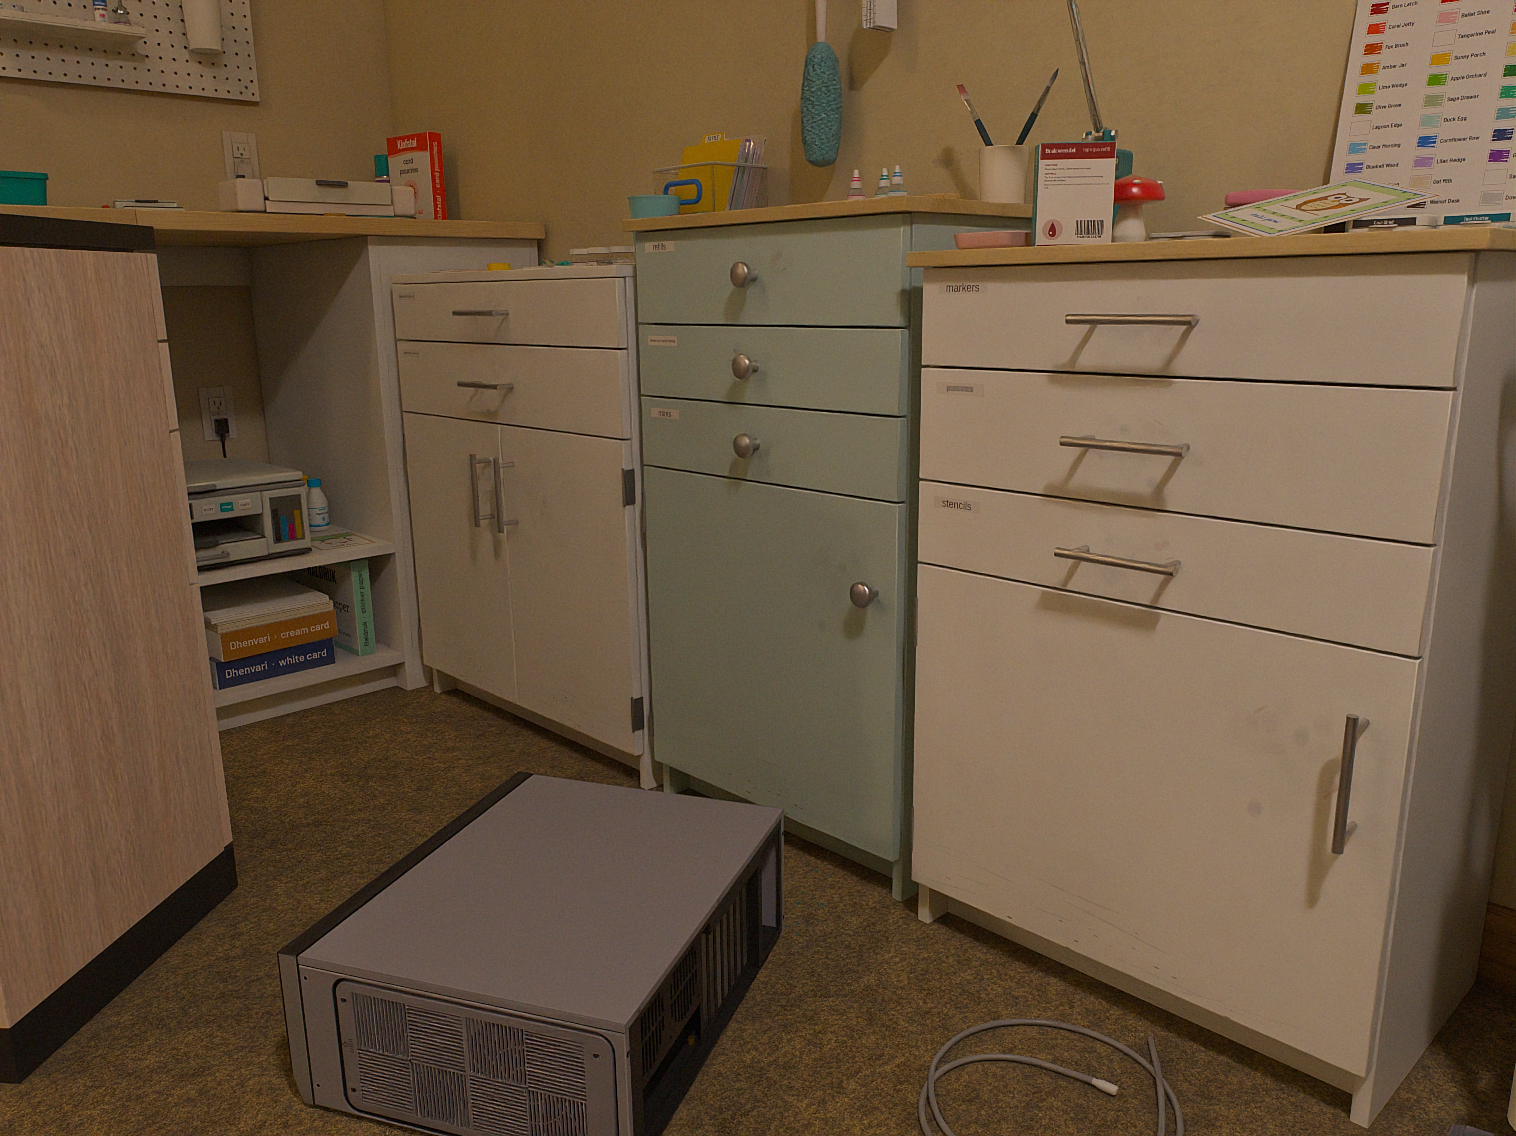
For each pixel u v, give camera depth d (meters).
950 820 1.348
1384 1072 1.080
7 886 1.137
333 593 2.294
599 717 1.852
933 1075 1.134
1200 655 1.089
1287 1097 1.114
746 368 1.448
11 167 2.197
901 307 1.294
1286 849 1.061
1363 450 0.954
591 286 1.673
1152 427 1.084
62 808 1.211
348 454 2.309
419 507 2.168
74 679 1.226
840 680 1.463
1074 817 1.222
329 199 2.234
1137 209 1.199
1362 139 1.218
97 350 1.254
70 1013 1.228
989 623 1.258
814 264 1.374
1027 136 1.528
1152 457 1.089
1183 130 1.379
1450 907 1.156
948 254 1.200
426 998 1.037
